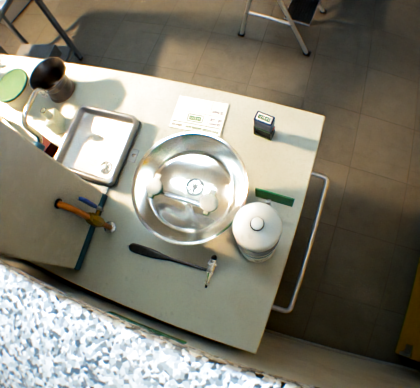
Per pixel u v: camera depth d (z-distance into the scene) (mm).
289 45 2077
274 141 960
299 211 896
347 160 1821
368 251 1673
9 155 582
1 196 588
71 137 1052
